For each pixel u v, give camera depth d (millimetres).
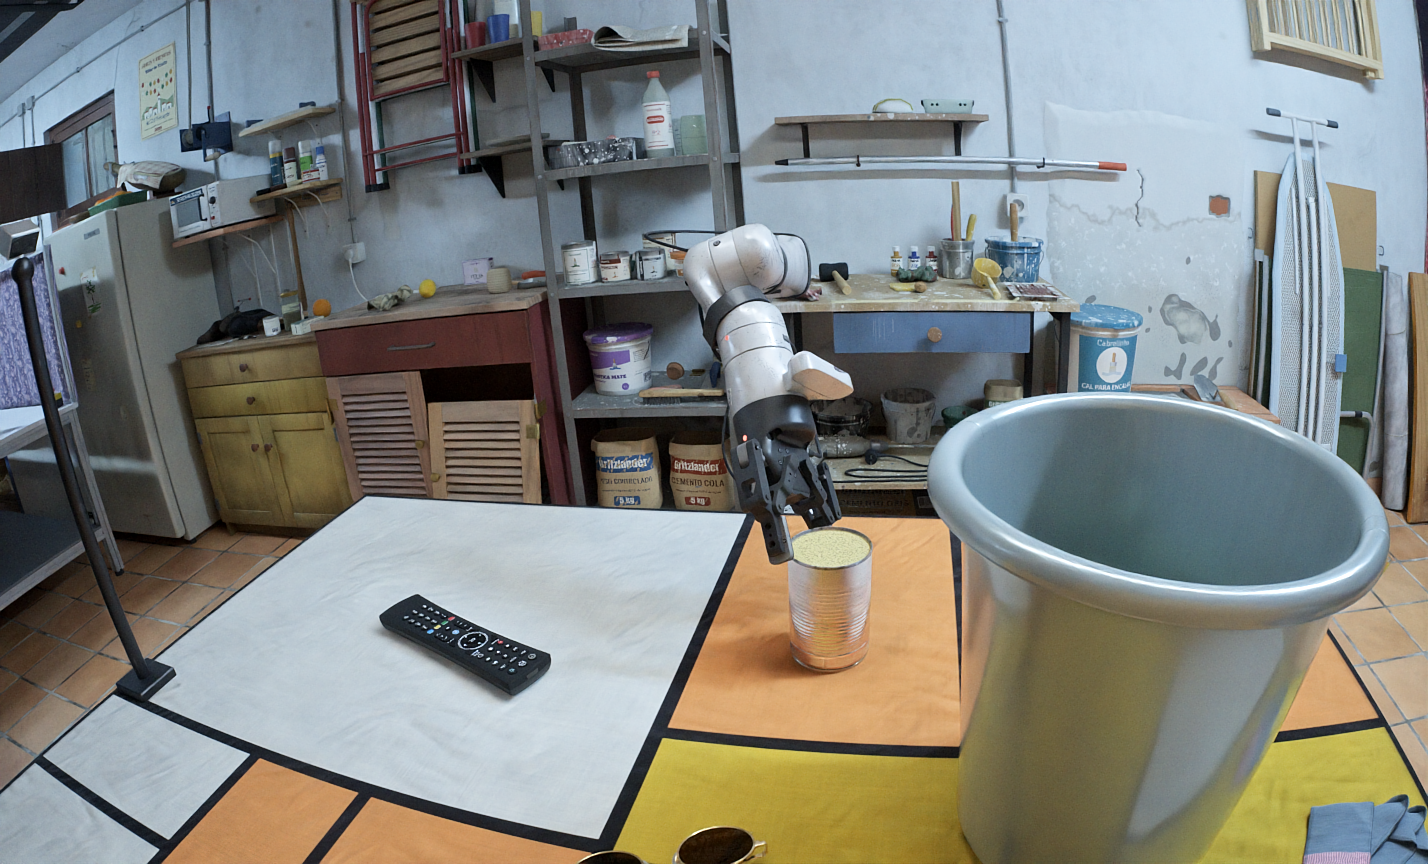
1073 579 291
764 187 2352
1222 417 443
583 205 2449
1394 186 1778
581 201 2429
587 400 2366
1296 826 385
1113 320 2005
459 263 2644
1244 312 2129
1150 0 1833
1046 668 339
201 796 529
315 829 508
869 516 957
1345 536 317
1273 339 1969
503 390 2763
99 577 624
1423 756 1037
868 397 2536
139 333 2424
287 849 484
